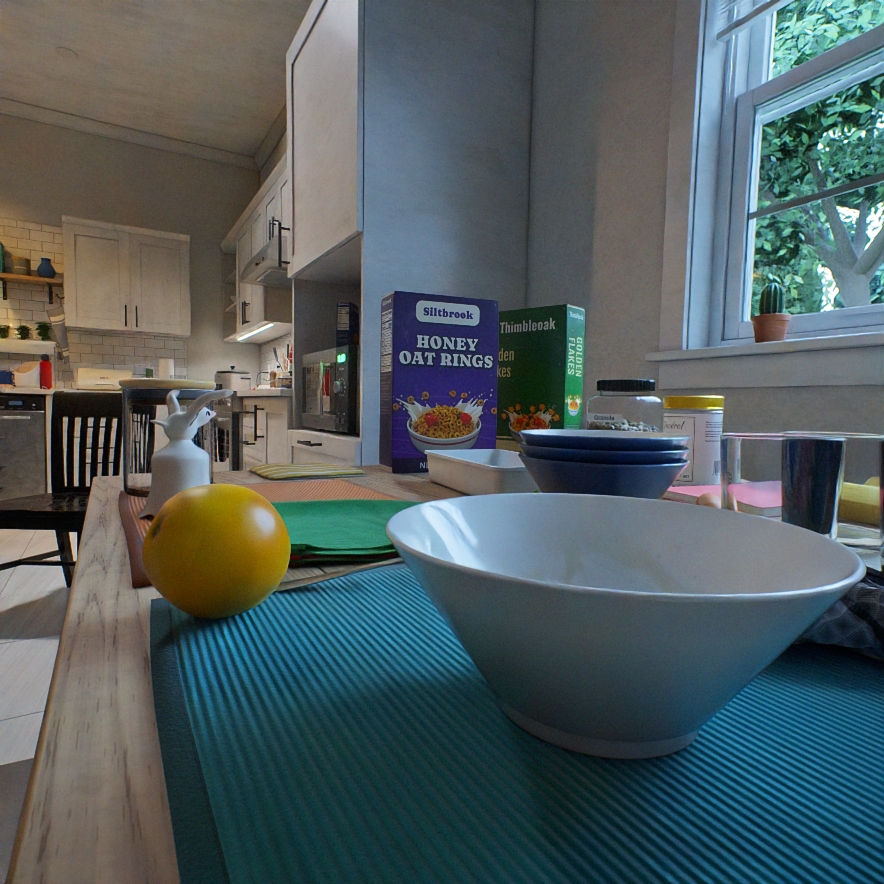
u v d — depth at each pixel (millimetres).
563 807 160
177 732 192
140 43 3681
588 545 273
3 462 4082
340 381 1918
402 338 918
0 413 4059
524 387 1061
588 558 270
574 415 1039
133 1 3308
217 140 4969
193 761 177
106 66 3945
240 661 243
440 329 942
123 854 146
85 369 4616
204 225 5171
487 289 1893
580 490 502
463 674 235
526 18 1907
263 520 280
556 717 178
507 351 1083
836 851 148
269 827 150
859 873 142
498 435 1102
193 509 268
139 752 187
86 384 4536
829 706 218
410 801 160
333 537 429
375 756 180
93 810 161
